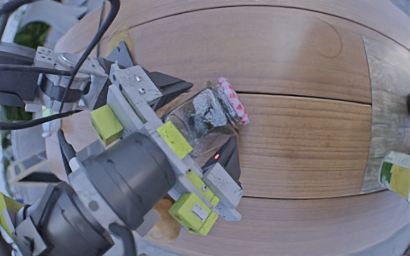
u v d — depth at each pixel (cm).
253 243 23.1
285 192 21.7
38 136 122.3
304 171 20.8
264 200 22.8
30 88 10.3
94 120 11.0
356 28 16.2
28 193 91.5
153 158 9.6
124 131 12.6
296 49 20.8
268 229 22.4
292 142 21.4
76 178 6.5
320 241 19.0
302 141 21.0
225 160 15.8
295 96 21.4
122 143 9.7
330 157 19.5
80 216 5.2
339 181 18.8
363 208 16.2
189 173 12.4
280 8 21.0
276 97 22.1
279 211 22.0
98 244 5.3
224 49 24.2
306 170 20.7
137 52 29.5
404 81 11.9
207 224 9.7
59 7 109.9
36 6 67.7
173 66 26.9
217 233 25.2
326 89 19.6
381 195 14.6
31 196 95.3
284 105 21.8
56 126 41.4
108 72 23.0
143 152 9.5
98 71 20.2
